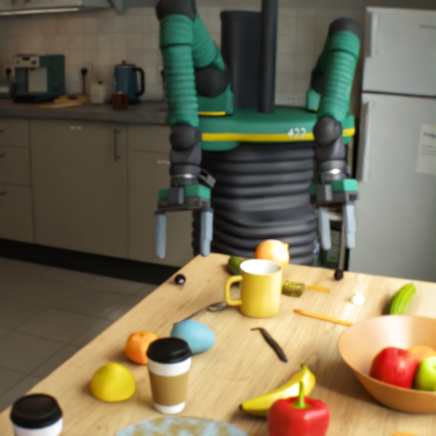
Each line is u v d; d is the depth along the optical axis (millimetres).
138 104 3494
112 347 1116
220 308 1276
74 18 3709
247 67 1965
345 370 1052
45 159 3342
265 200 1871
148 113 3083
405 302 1261
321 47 3258
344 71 1489
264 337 1173
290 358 1094
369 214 2764
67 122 3238
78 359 1067
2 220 3552
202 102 1762
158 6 1440
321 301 1341
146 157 3129
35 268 3558
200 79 1705
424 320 1080
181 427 859
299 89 3357
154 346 903
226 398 964
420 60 2521
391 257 2776
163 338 926
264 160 1832
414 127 2602
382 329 1075
